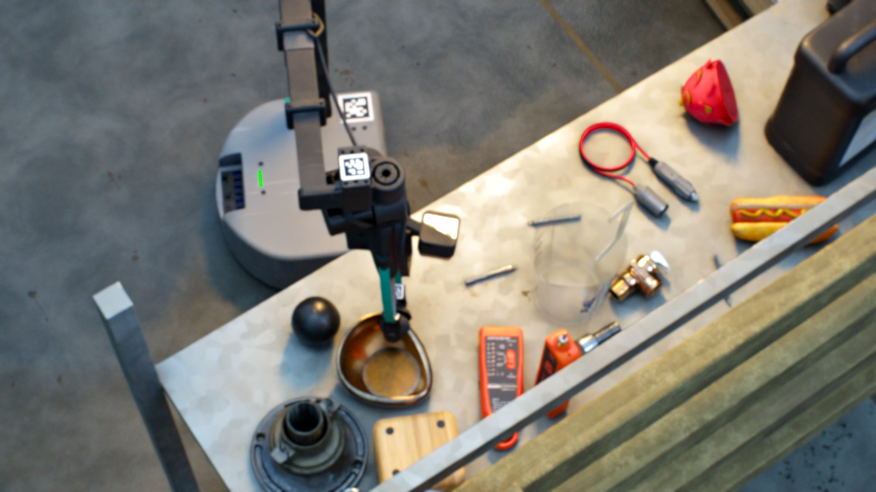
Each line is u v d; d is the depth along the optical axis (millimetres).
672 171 2160
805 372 2187
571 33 3184
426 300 2085
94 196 2995
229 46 3152
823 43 2002
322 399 2009
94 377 2832
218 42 3156
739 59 2267
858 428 2821
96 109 3081
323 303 2014
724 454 2132
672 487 2109
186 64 3131
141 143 3049
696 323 2079
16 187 3000
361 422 2008
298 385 2028
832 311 1907
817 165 2136
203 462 2766
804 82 2042
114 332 1812
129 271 2927
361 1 3207
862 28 1966
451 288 2094
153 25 3172
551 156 2186
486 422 1731
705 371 1595
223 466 1977
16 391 2816
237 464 1979
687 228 2142
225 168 2901
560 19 3199
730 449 2135
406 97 3107
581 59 3157
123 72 3120
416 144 3061
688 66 2259
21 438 2776
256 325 2064
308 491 1953
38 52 3138
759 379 1866
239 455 1984
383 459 1883
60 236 2956
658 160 2188
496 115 3094
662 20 3205
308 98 1788
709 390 1858
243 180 2890
